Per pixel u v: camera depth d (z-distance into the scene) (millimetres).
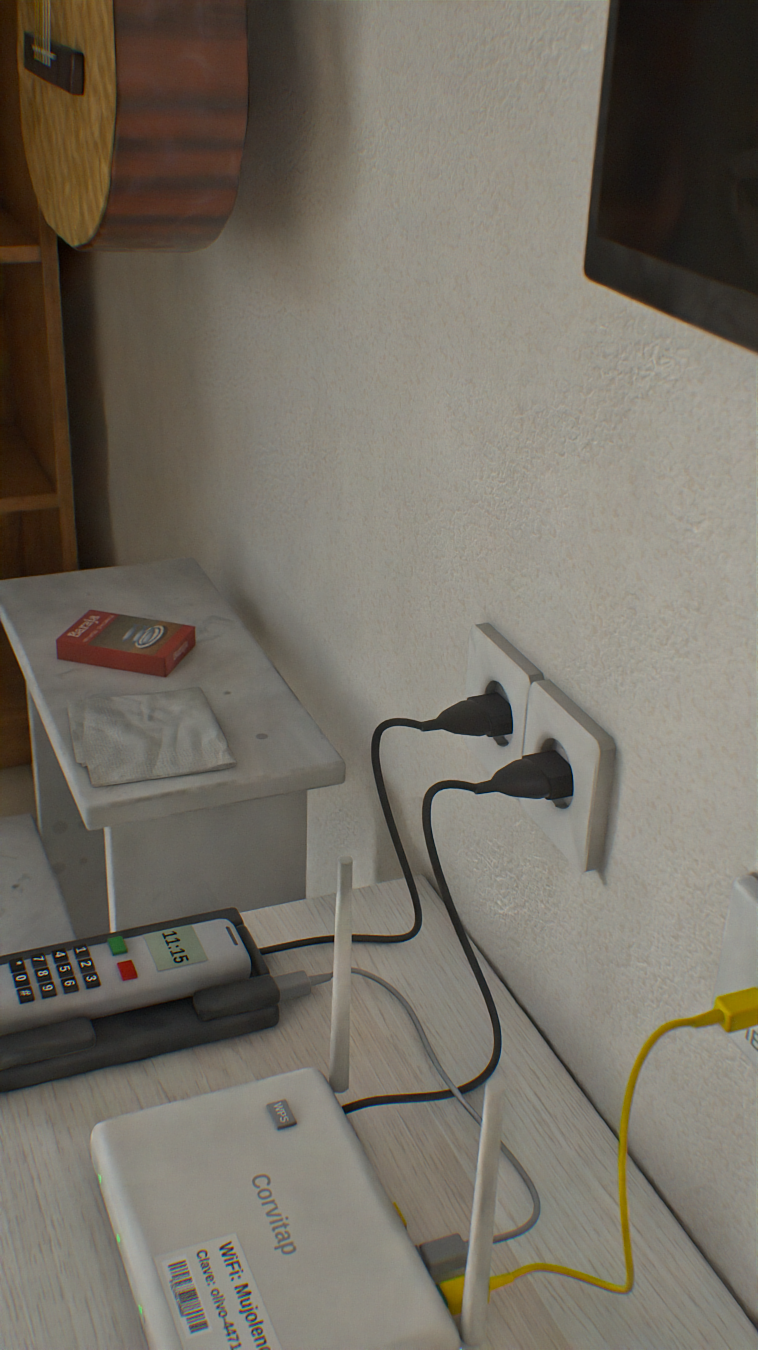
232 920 913
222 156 1002
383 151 907
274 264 1130
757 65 438
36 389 1850
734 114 452
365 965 925
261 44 1084
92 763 1028
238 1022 854
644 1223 748
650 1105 768
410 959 932
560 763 790
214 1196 710
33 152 1218
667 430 660
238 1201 707
